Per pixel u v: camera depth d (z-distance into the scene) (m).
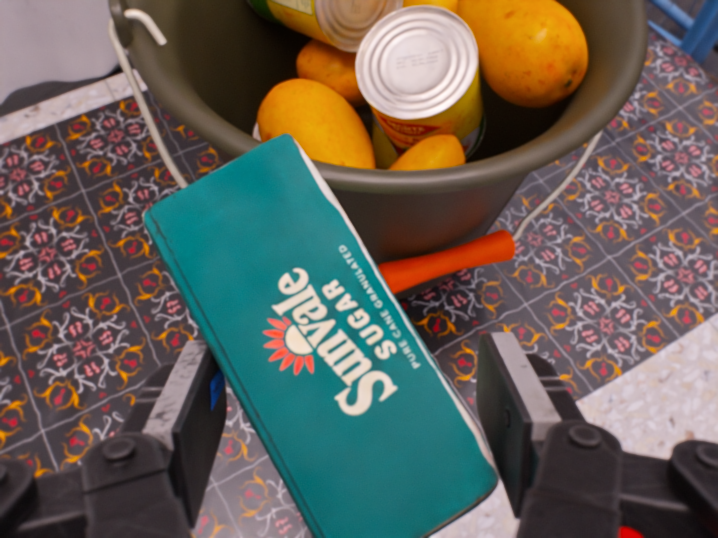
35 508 0.094
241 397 0.125
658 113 0.650
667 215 0.584
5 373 0.485
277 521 0.438
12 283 0.525
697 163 0.618
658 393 0.495
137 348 0.499
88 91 0.640
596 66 0.369
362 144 0.418
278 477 0.453
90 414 0.471
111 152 0.599
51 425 0.466
